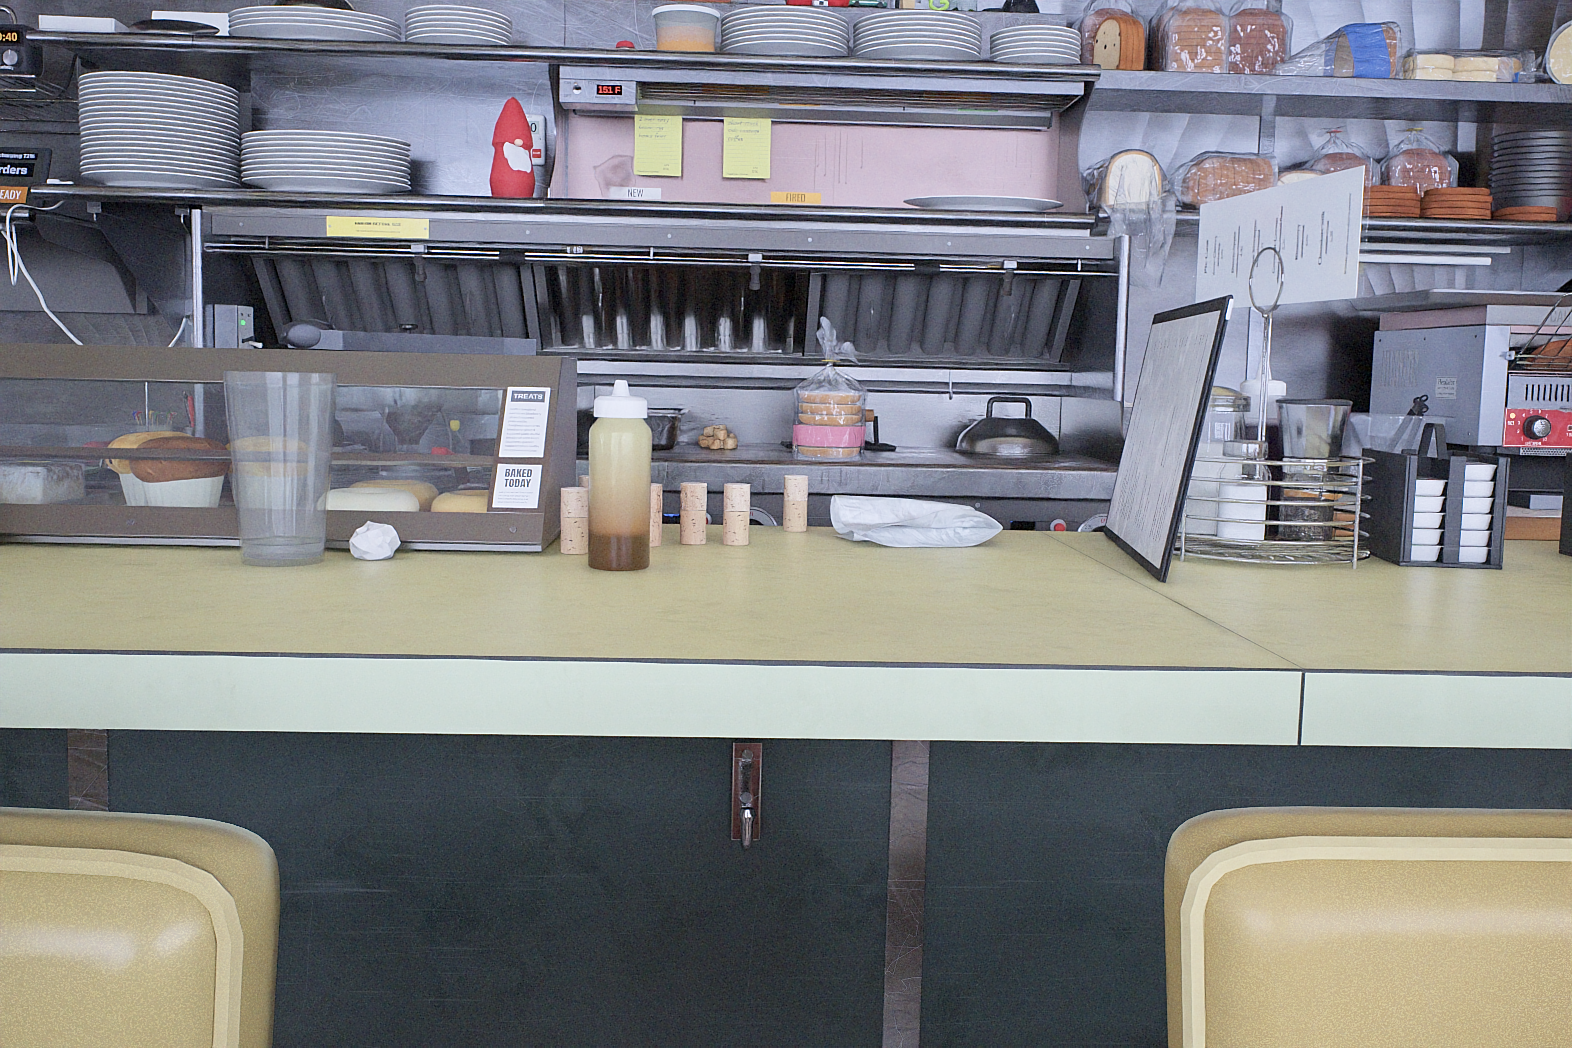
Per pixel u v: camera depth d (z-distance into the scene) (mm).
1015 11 2690
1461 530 1252
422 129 2612
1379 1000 343
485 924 1037
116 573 1036
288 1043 1040
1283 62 2763
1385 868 347
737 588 1035
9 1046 315
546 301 2577
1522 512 2284
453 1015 1043
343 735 1019
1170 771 1044
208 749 1016
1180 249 2904
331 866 1028
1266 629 915
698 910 1042
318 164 2386
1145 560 1190
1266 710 793
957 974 1054
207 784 1019
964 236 2404
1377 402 2797
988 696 787
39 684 766
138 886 318
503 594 983
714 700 781
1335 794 1051
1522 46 2889
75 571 1041
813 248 2396
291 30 2359
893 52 2405
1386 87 2552
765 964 1048
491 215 2388
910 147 2648
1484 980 343
